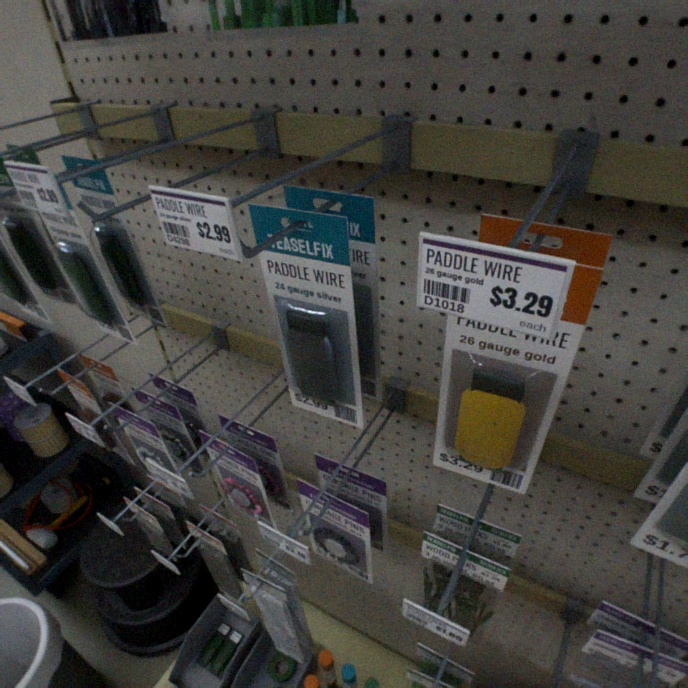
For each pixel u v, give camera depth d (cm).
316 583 122.9
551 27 32.2
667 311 39.4
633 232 37.3
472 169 36.9
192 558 145.8
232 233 21.1
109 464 184.7
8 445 143.7
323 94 43.9
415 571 90.5
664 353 41.6
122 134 54.9
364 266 34.2
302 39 41.8
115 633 136.2
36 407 138.4
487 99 37.2
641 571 59.2
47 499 160.2
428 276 17.2
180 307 78.2
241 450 60.5
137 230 71.9
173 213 22.3
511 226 27.0
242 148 47.2
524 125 36.9
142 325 102.3
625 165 31.3
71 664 114.6
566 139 32.0
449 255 16.2
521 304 15.9
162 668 135.3
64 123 59.3
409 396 56.0
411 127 37.4
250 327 71.4
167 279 75.4
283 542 40.2
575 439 48.5
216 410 93.3
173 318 73.2
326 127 41.2
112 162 31.6
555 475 57.2
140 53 51.8
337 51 40.9
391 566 94.5
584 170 32.6
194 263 69.3
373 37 38.7
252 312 69.0
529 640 84.3
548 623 77.7
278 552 123.5
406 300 53.4
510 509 65.3
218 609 129.0
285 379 75.1
